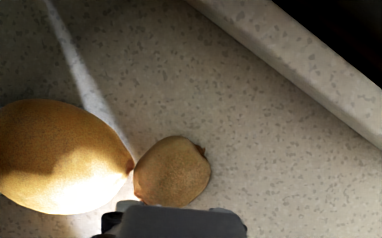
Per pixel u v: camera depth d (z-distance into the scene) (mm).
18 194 263
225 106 306
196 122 310
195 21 286
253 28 198
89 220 338
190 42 291
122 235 93
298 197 332
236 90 302
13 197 268
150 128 312
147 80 299
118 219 184
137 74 298
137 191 289
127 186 328
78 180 260
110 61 295
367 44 251
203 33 289
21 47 291
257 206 335
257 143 316
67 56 293
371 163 323
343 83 207
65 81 299
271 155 320
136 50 292
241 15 196
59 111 260
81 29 287
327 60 204
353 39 250
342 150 319
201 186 296
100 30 287
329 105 243
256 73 298
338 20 247
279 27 198
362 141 317
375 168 324
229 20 197
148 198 286
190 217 108
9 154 249
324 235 344
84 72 297
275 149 318
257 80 300
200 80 300
